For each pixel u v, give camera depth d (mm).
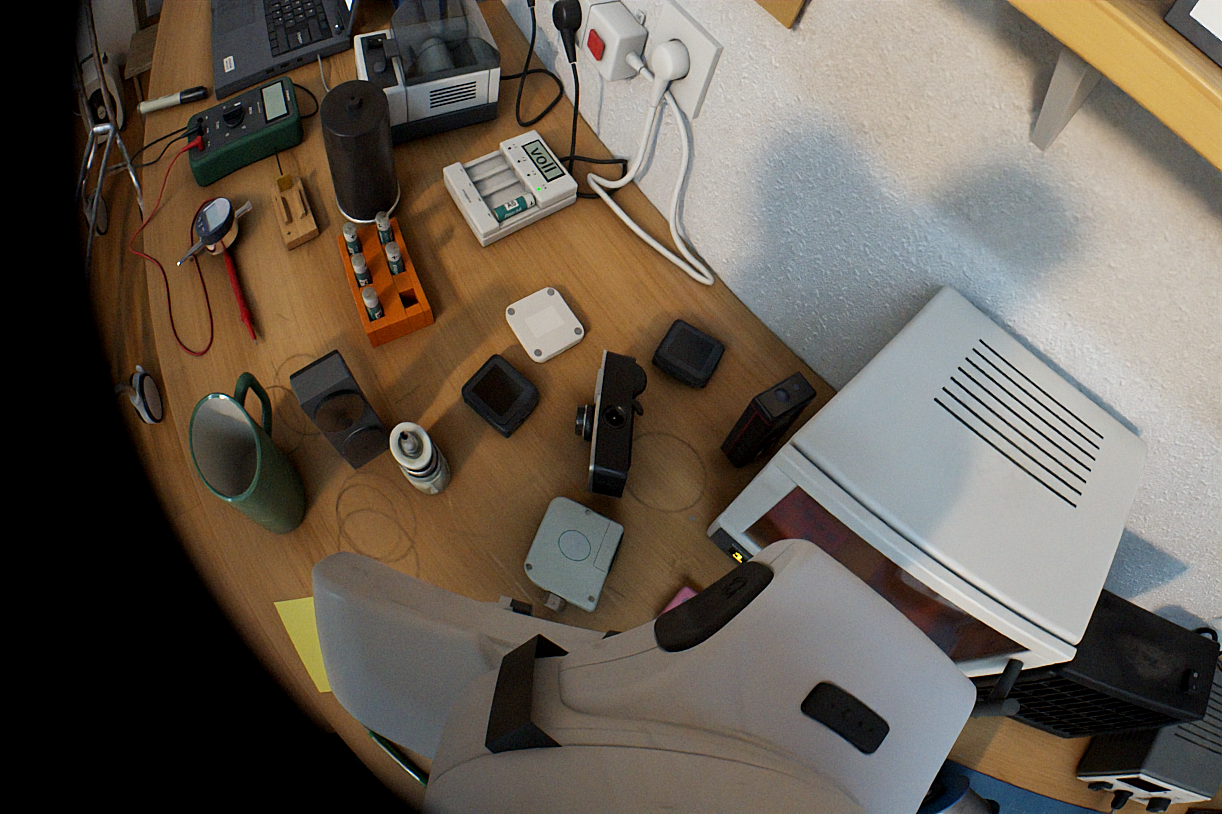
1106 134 374
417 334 341
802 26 462
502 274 442
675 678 57
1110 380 416
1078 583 263
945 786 216
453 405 322
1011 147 407
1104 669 254
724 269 589
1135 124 363
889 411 315
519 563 260
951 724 79
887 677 81
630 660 62
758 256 556
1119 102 365
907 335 370
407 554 201
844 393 311
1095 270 400
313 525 152
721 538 346
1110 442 371
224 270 207
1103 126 374
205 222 194
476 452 307
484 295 414
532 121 592
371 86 347
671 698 54
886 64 435
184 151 190
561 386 401
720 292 580
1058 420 368
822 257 516
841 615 87
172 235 160
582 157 580
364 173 332
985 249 437
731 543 340
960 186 433
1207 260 361
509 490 302
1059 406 380
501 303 420
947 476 295
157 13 417
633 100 593
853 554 366
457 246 428
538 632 102
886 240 477
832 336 539
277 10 390
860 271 499
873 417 306
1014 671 227
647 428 420
